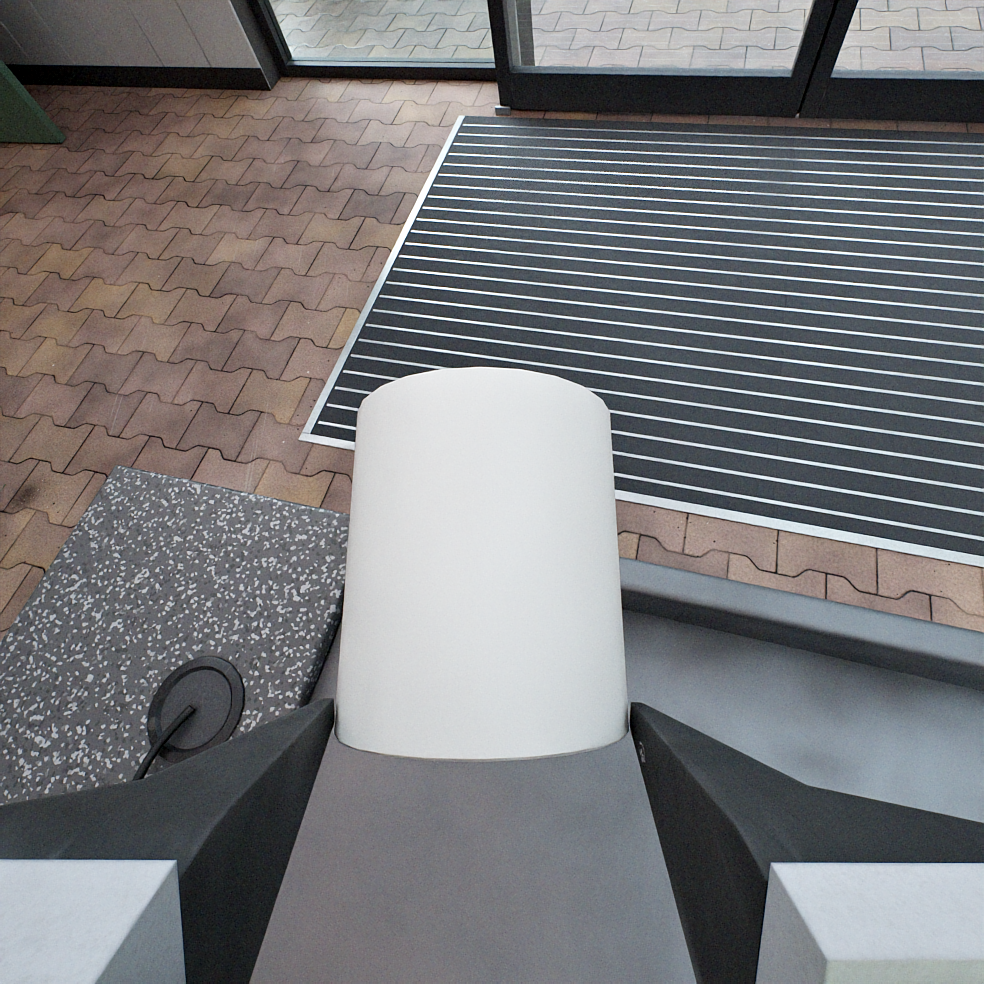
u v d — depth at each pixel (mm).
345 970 271
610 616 122
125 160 2268
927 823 74
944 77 1673
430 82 2270
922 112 1760
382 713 107
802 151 1796
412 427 121
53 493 1514
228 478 1469
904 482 1240
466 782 302
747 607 287
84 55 2476
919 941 55
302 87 2373
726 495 1275
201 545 377
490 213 1836
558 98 2011
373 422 130
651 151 1888
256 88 2398
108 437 1585
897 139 1769
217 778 82
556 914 271
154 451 1541
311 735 108
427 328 1629
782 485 1271
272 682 328
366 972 269
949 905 59
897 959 53
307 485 1429
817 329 1461
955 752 282
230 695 327
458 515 112
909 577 1148
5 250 2073
